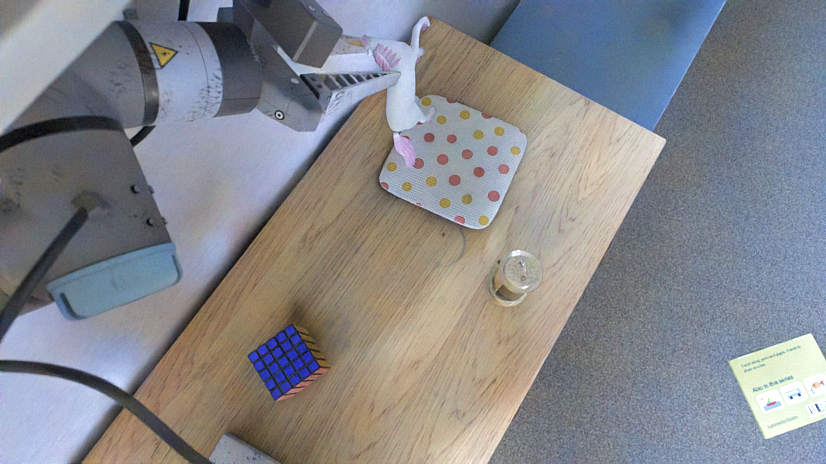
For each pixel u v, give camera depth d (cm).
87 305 23.1
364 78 39.6
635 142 70.8
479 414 60.0
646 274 143.7
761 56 165.9
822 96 160.9
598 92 108.8
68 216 22.9
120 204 24.2
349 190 69.1
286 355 56.1
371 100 73.5
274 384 55.0
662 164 154.3
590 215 67.5
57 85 23.4
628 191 68.5
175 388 61.3
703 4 115.6
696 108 160.1
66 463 59.3
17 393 45.3
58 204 22.8
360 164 70.3
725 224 148.0
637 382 134.6
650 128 105.9
